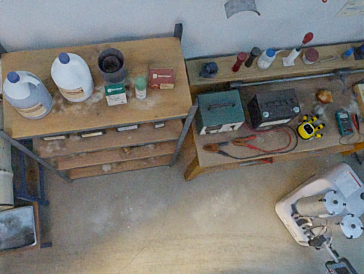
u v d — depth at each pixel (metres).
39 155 1.948
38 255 2.695
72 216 2.801
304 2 1.751
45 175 2.864
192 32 1.840
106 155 2.413
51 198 2.820
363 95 2.309
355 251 2.983
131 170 2.865
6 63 1.633
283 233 2.955
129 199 2.888
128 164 2.835
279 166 3.113
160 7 1.585
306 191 2.864
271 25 1.913
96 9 1.519
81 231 2.778
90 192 2.868
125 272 2.733
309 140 2.191
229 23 1.818
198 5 1.620
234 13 1.588
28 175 2.849
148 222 2.855
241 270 2.835
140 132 2.050
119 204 2.868
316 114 2.290
